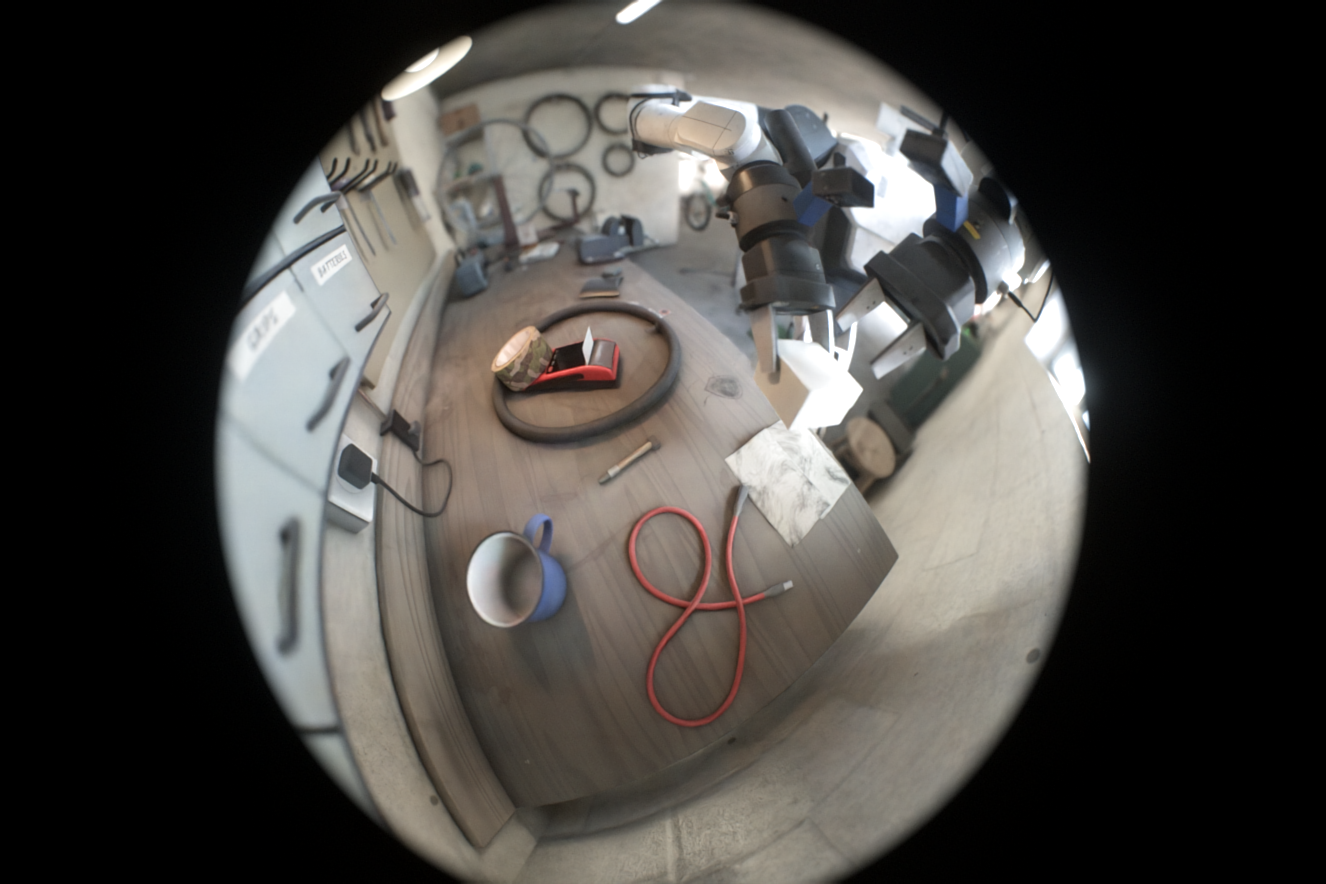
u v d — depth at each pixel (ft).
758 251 0.631
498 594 0.782
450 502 1.031
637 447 1.164
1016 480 0.458
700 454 1.145
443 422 1.268
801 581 0.869
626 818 0.478
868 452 2.862
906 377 4.491
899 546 1.326
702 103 0.431
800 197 0.479
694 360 1.441
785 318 6.843
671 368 1.297
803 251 0.617
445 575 0.867
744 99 4.986
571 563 0.925
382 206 0.742
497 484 1.079
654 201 7.811
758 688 0.689
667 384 1.262
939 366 3.501
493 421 1.254
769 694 0.673
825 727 0.538
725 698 0.682
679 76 3.453
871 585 0.824
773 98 4.046
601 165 5.879
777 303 0.656
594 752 0.582
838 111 2.985
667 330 1.466
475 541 0.949
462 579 0.867
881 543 0.908
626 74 3.123
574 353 1.300
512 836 0.290
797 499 1.029
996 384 1.186
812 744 0.500
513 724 0.607
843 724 0.490
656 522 1.003
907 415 4.411
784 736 0.631
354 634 0.375
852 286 1.435
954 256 0.251
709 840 0.285
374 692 0.324
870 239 0.987
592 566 0.921
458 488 1.067
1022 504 0.358
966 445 1.299
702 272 7.857
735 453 1.140
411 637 0.577
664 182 7.235
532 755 0.550
